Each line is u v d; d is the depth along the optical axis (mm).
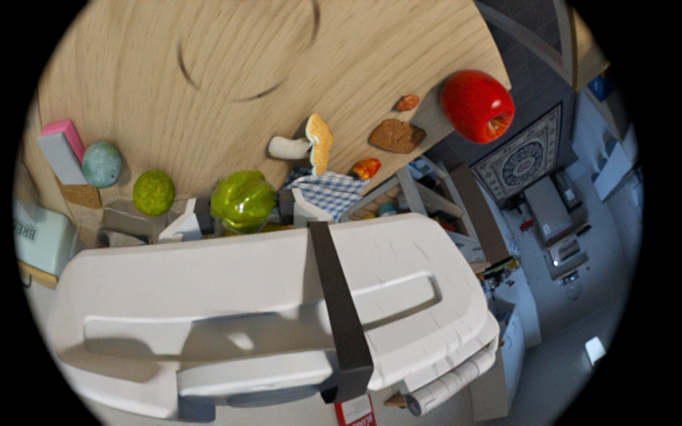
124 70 119
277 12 125
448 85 187
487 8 350
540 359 1574
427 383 63
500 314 1927
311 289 77
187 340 56
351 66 179
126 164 209
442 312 72
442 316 71
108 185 165
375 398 741
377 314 74
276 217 398
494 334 75
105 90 124
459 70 183
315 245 89
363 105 221
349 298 66
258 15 124
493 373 1105
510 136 1472
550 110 1187
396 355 59
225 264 80
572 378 726
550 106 1155
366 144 275
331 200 339
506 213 3101
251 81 174
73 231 273
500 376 1050
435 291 83
